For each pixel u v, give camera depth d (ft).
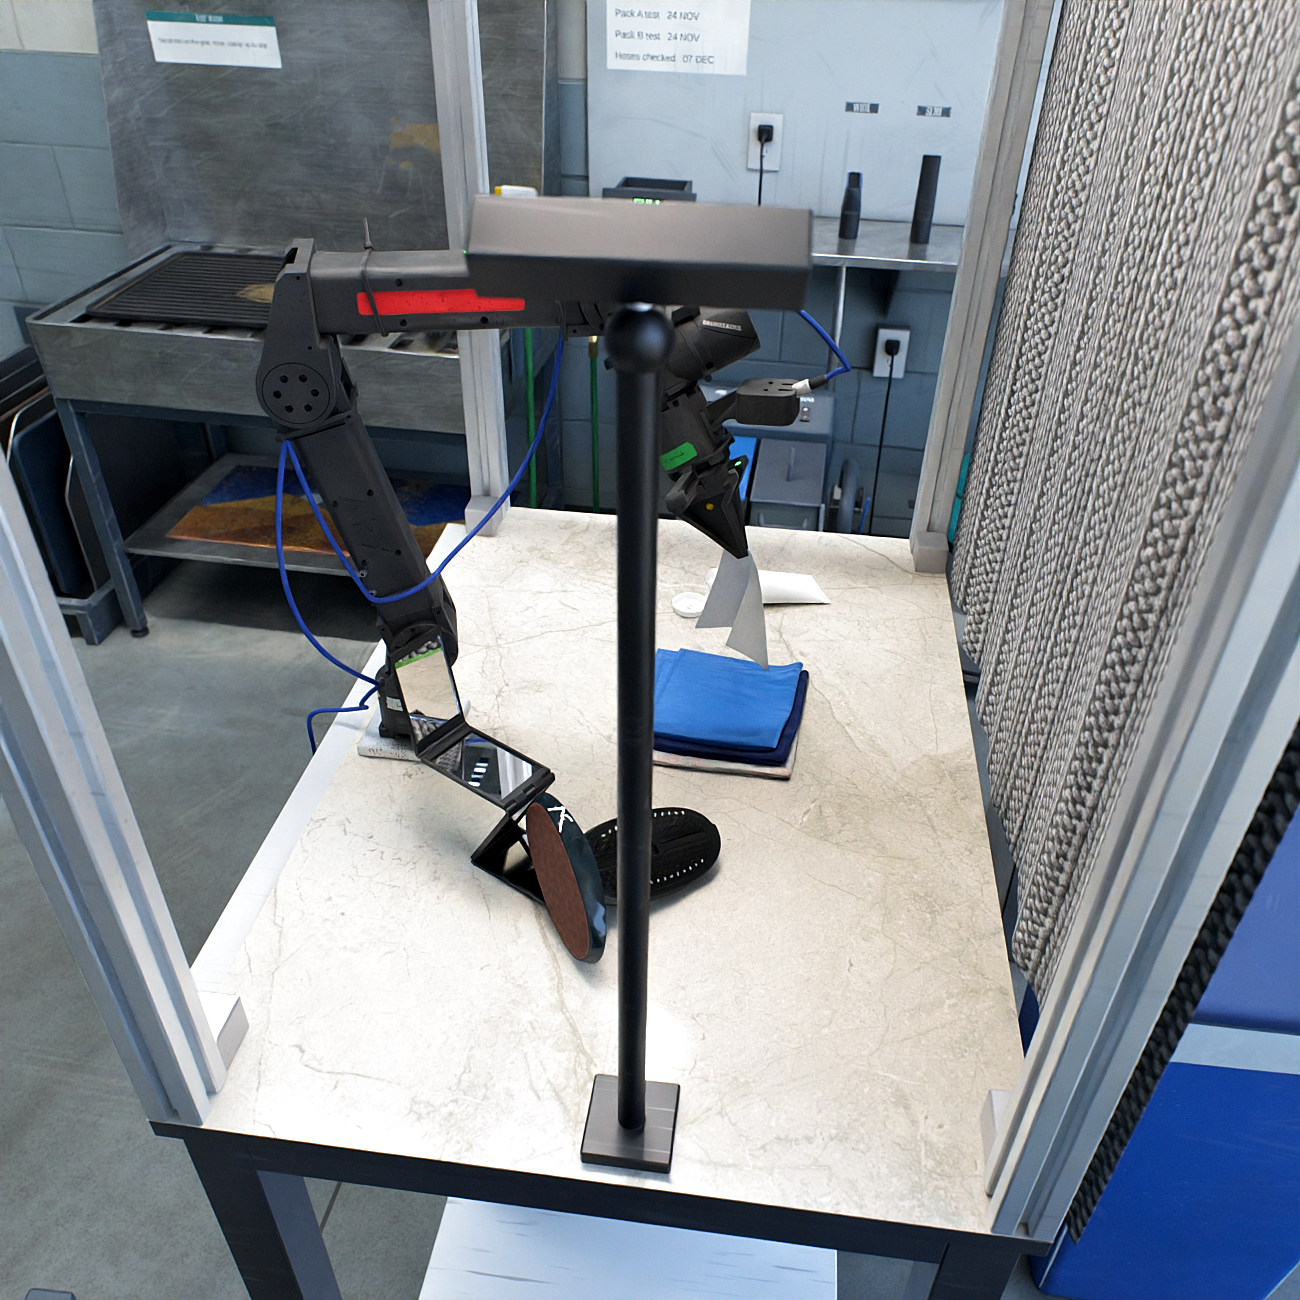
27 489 8.172
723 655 3.891
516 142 8.070
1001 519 3.592
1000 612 3.435
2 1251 5.007
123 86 8.133
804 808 3.272
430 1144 2.396
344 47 7.877
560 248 1.277
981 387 8.666
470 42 3.600
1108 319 2.570
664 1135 2.383
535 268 1.290
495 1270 4.253
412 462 9.868
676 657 3.834
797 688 3.666
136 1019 2.250
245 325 7.365
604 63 7.698
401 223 8.550
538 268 1.290
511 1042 2.606
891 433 9.004
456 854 3.090
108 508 8.264
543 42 7.657
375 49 7.853
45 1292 2.134
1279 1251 4.464
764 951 2.840
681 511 2.825
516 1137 2.413
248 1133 2.407
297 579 9.658
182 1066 2.298
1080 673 2.630
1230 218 1.929
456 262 2.662
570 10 7.587
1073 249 3.045
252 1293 2.966
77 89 8.420
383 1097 2.483
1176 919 1.676
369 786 3.306
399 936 2.852
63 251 9.212
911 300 8.362
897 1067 2.575
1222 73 2.050
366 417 7.372
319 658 8.724
